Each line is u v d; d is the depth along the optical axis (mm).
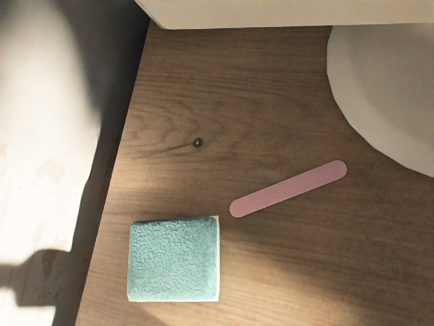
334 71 315
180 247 317
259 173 326
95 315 347
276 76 341
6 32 307
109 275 351
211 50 368
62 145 363
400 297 273
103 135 406
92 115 390
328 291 289
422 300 269
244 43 359
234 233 322
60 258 373
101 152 406
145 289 319
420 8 208
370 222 290
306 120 323
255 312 303
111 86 409
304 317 291
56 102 352
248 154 333
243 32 361
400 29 295
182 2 242
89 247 404
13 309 335
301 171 315
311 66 332
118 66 415
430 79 279
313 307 290
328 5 219
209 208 334
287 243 306
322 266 294
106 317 343
